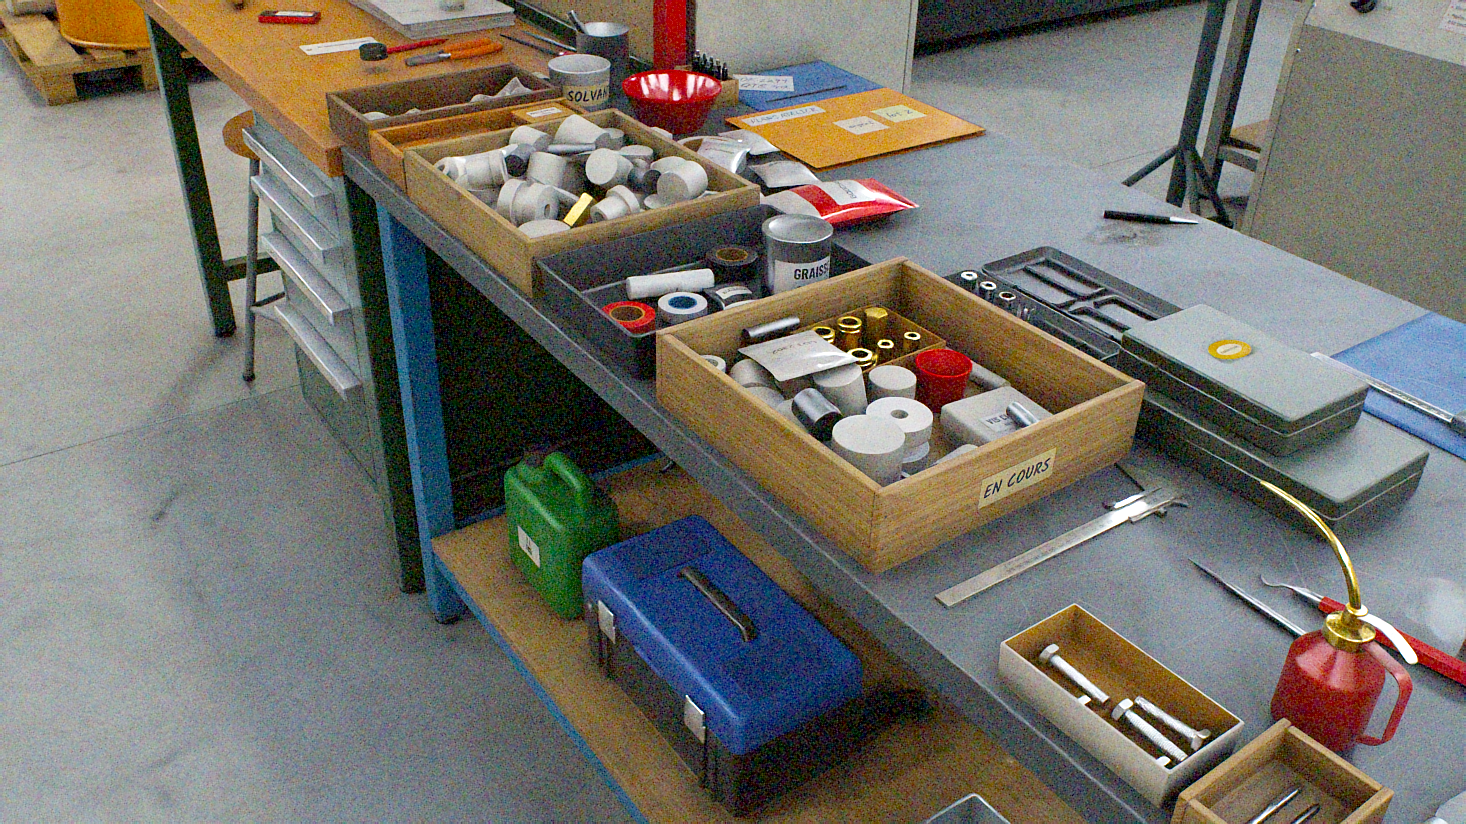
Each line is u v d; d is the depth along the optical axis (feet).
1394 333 4.654
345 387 7.021
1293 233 9.738
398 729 6.683
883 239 5.259
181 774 6.386
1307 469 3.617
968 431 3.808
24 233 11.787
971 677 3.079
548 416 7.809
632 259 4.816
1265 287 4.968
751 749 5.195
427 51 7.337
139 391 9.479
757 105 6.657
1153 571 3.441
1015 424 3.816
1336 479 3.578
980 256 5.142
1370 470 3.621
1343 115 9.144
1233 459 3.729
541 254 4.640
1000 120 15.255
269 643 7.211
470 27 7.722
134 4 14.889
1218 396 3.774
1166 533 3.589
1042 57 17.562
